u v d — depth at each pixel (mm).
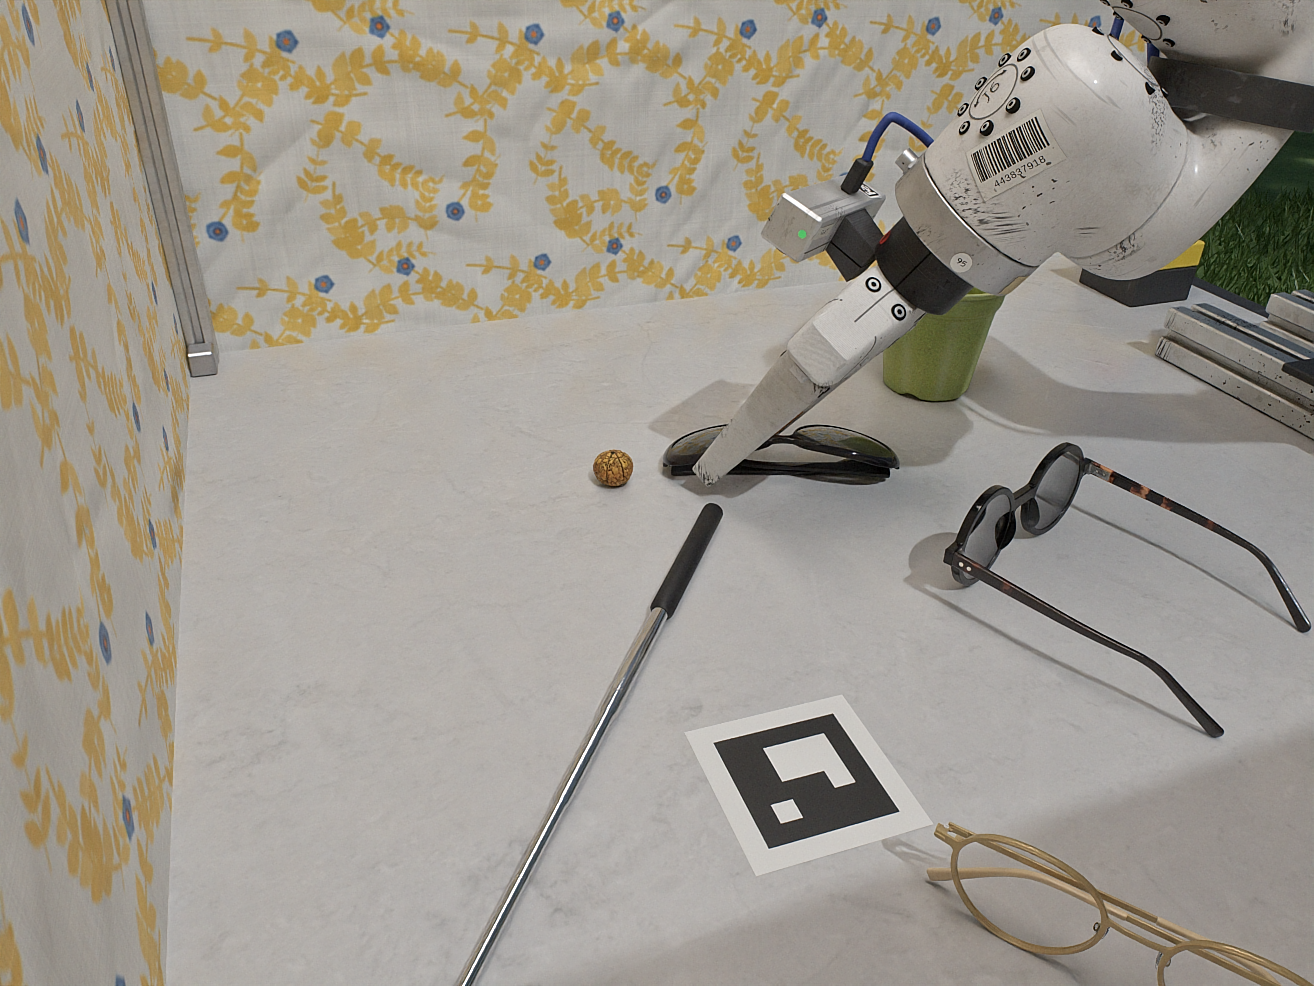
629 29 726
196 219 686
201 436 631
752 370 736
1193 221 433
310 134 685
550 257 794
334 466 604
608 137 761
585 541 543
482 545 538
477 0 679
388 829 377
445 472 601
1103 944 343
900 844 378
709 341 780
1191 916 353
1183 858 375
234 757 405
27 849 222
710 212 824
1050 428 671
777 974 331
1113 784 405
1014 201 426
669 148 783
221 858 364
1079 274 940
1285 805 397
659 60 745
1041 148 409
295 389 691
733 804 392
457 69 698
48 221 351
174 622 464
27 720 238
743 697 443
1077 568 534
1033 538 557
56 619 277
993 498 494
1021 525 568
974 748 421
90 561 327
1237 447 655
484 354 748
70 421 333
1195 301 887
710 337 786
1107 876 367
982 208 433
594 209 787
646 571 521
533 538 544
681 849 373
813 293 876
